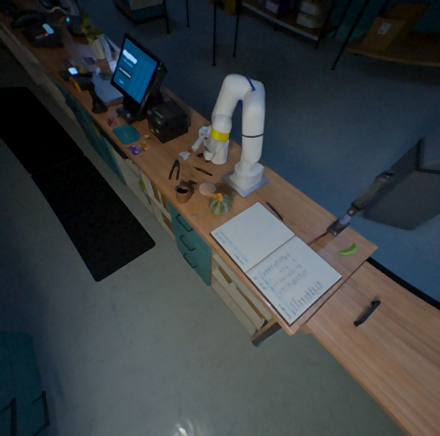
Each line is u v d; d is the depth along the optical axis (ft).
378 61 12.768
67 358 5.399
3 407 4.197
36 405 4.666
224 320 5.819
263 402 5.015
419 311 3.071
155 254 6.761
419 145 6.321
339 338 2.851
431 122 10.094
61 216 7.391
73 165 8.607
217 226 3.674
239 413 4.919
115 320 5.792
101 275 6.369
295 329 2.884
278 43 14.325
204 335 5.633
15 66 11.669
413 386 2.694
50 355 5.443
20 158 8.701
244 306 4.830
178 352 5.439
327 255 3.436
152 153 4.575
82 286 6.238
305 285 3.140
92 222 7.285
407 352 2.834
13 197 7.788
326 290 3.117
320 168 8.820
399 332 2.929
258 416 4.911
